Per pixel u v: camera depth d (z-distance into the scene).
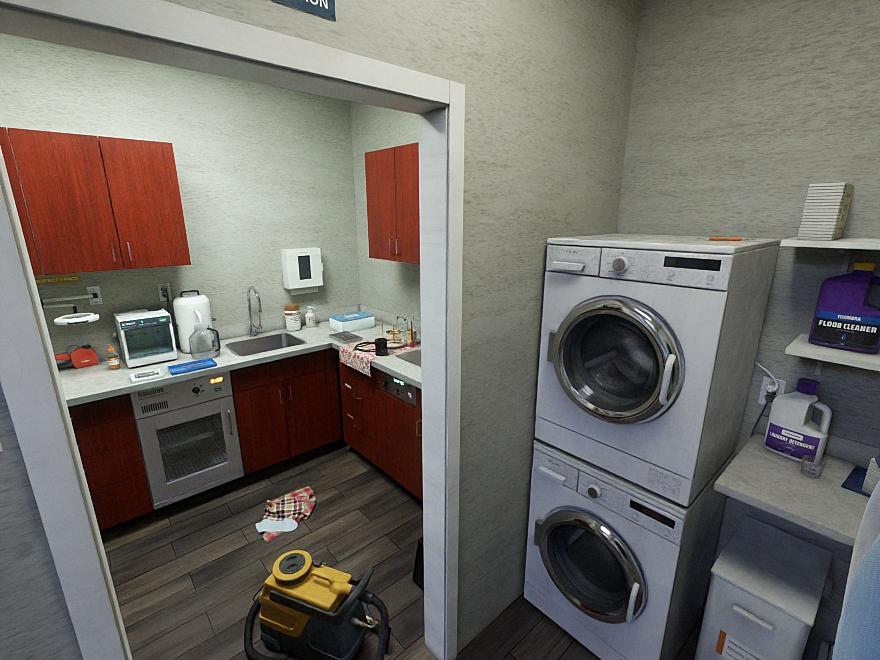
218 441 3.049
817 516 1.218
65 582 0.795
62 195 2.148
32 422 0.718
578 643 1.822
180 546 2.360
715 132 1.616
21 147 2.019
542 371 1.700
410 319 3.277
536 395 1.791
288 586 1.707
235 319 3.145
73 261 2.226
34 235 2.109
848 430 1.481
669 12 1.659
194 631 1.878
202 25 0.765
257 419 2.810
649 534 1.477
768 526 1.678
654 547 1.472
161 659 1.760
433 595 1.691
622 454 1.502
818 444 1.439
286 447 2.994
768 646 1.382
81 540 0.798
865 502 1.277
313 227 3.405
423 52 1.094
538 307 1.671
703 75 1.612
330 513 2.618
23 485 0.735
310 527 2.501
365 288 3.728
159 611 1.973
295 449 3.045
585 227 1.785
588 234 1.812
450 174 1.221
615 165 1.847
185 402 2.495
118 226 2.321
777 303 1.567
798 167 1.457
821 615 1.636
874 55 1.283
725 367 1.331
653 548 1.475
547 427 1.734
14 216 0.668
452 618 1.684
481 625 1.867
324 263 3.531
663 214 1.805
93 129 2.419
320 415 3.127
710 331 1.222
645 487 1.460
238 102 2.876
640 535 1.504
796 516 1.224
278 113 3.059
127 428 2.325
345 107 3.383
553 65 1.442
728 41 1.538
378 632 1.842
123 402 2.289
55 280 2.437
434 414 1.470
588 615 1.689
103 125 2.444
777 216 1.522
